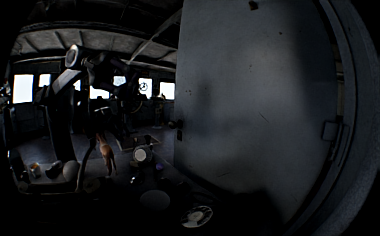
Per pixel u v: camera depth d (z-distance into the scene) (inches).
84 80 98.53
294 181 9.15
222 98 17.23
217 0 15.38
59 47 40.81
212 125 18.86
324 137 6.72
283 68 10.43
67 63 6.65
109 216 4.18
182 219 7.05
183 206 10.49
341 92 56.28
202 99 20.15
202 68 19.72
